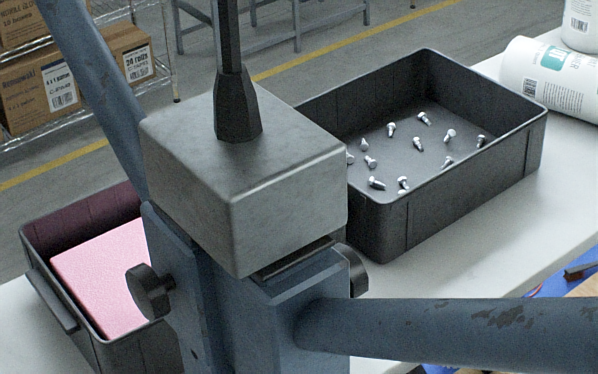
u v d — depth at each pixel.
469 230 1.015
